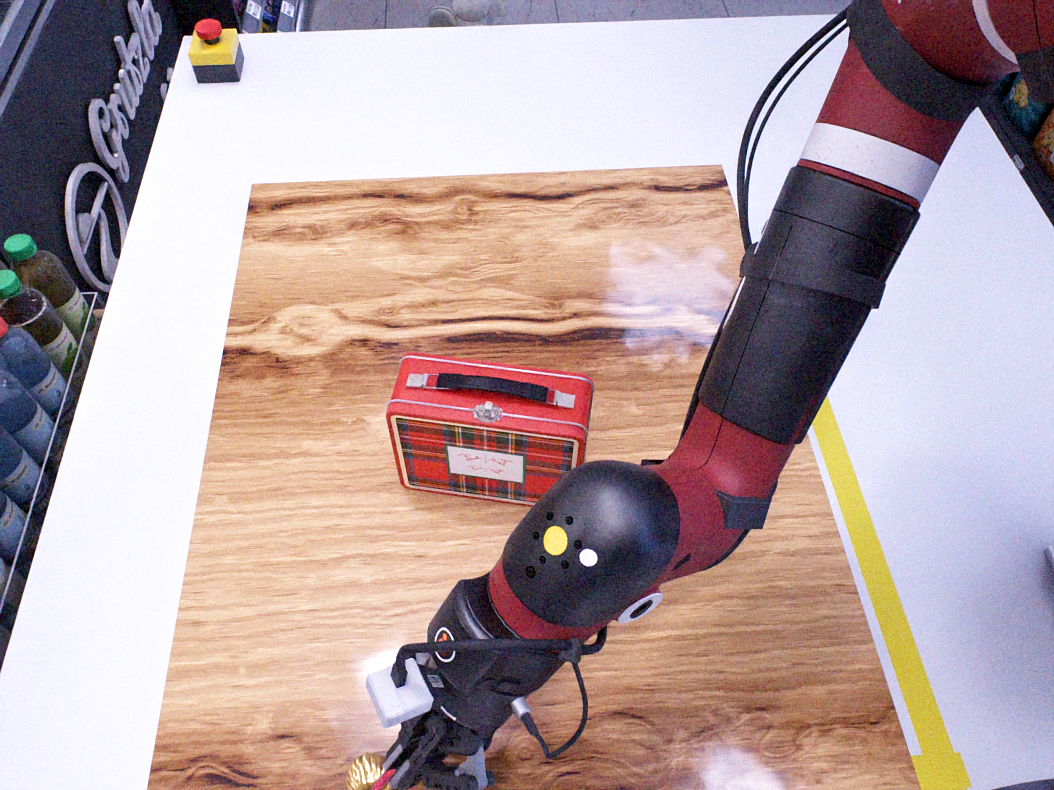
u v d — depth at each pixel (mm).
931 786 756
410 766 670
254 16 2248
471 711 603
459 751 632
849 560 883
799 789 753
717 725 784
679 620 843
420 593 858
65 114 1416
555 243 1152
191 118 1309
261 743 773
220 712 789
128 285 1104
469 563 877
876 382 1019
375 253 1139
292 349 1042
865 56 536
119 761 764
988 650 828
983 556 887
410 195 1207
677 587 863
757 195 1213
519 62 1401
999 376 1025
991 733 783
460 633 555
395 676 573
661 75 1382
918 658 823
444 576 869
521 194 1210
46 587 861
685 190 1217
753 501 619
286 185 1218
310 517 907
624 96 1348
